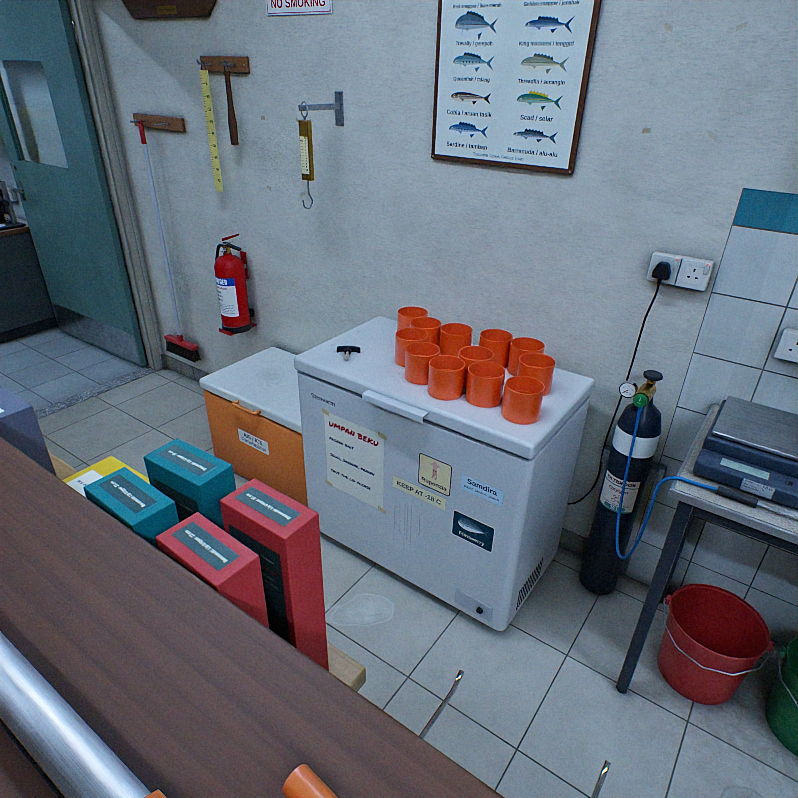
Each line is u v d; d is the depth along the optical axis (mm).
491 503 1819
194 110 2723
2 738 311
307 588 511
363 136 2238
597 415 2131
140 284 3518
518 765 1697
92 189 3313
